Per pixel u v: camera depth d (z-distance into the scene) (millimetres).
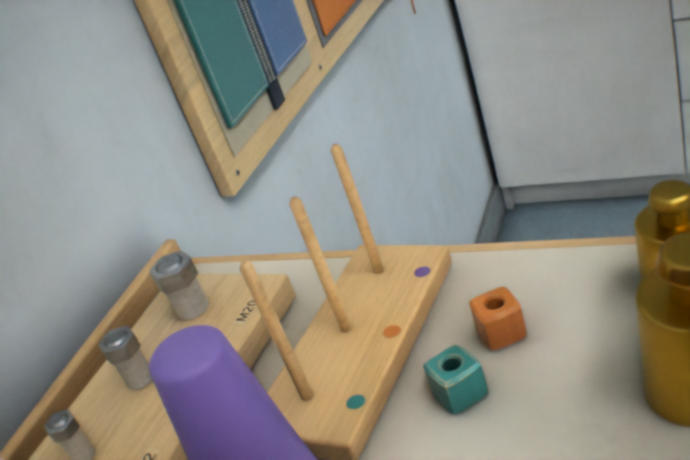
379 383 464
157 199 731
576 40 1615
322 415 455
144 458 459
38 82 600
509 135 1810
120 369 508
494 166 1942
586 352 460
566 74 1670
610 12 1553
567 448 406
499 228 1901
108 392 525
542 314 500
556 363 460
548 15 1602
